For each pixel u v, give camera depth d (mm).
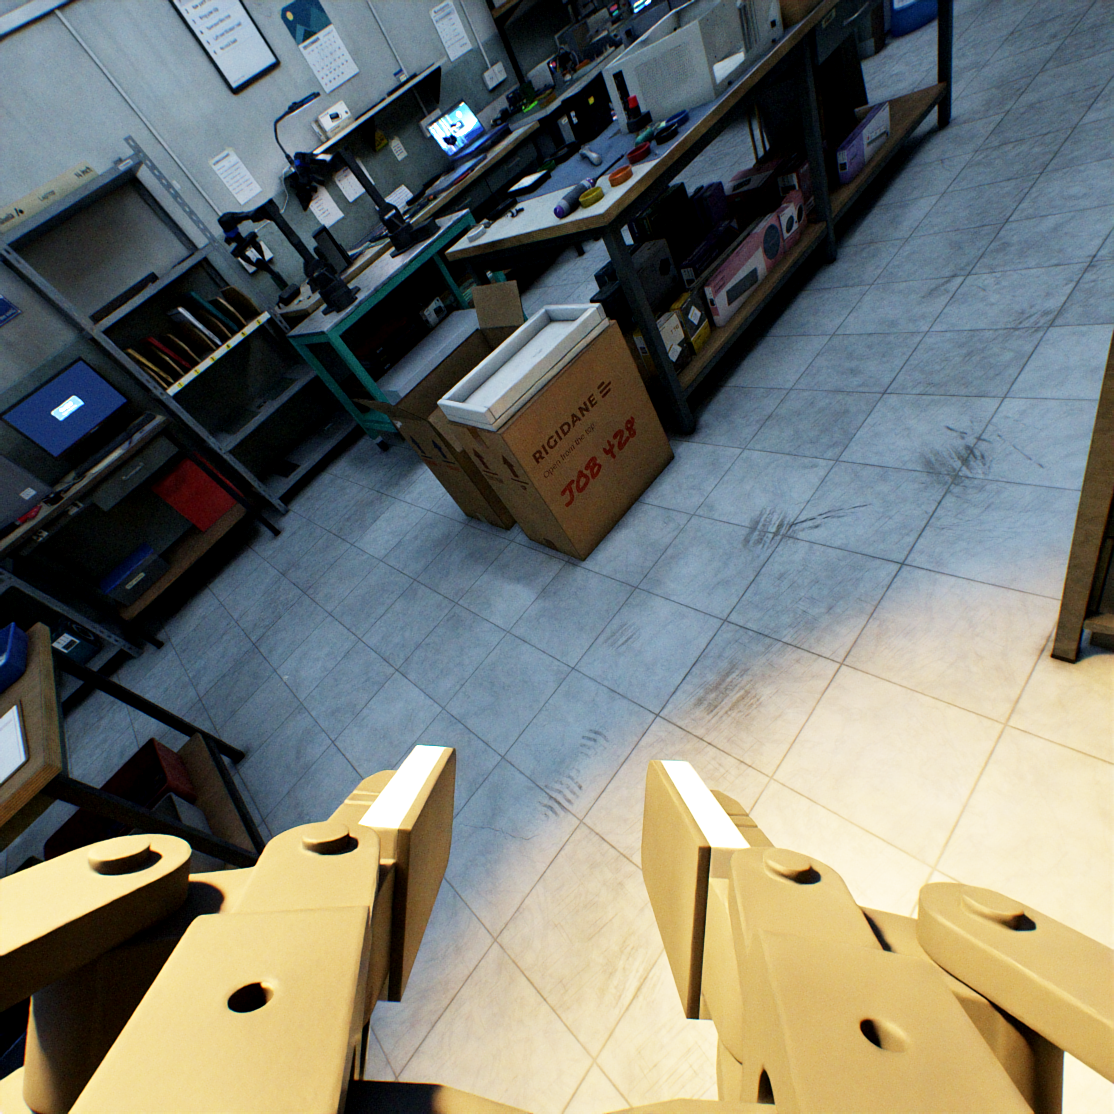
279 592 2726
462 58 3673
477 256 2042
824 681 1264
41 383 2827
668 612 1588
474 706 1694
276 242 3291
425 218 3088
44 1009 53
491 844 1382
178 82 2865
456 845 1424
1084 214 1839
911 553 1363
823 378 1914
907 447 1569
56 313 2798
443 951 1267
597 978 1097
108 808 1174
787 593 1451
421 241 2707
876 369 1824
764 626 1422
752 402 2006
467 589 2069
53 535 3005
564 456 1702
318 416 3690
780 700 1283
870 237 2339
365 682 1998
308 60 3168
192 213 2692
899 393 1711
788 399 1928
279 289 3362
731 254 2087
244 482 3503
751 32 1740
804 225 2266
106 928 52
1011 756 1022
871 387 1782
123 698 1755
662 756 1328
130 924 54
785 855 65
